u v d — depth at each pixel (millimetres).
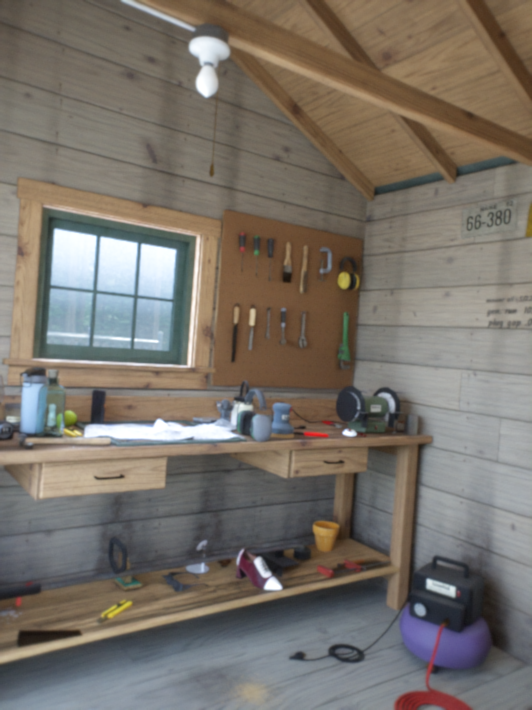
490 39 2287
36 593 2292
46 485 2035
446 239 3144
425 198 3276
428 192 3261
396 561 3112
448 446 3060
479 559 2883
